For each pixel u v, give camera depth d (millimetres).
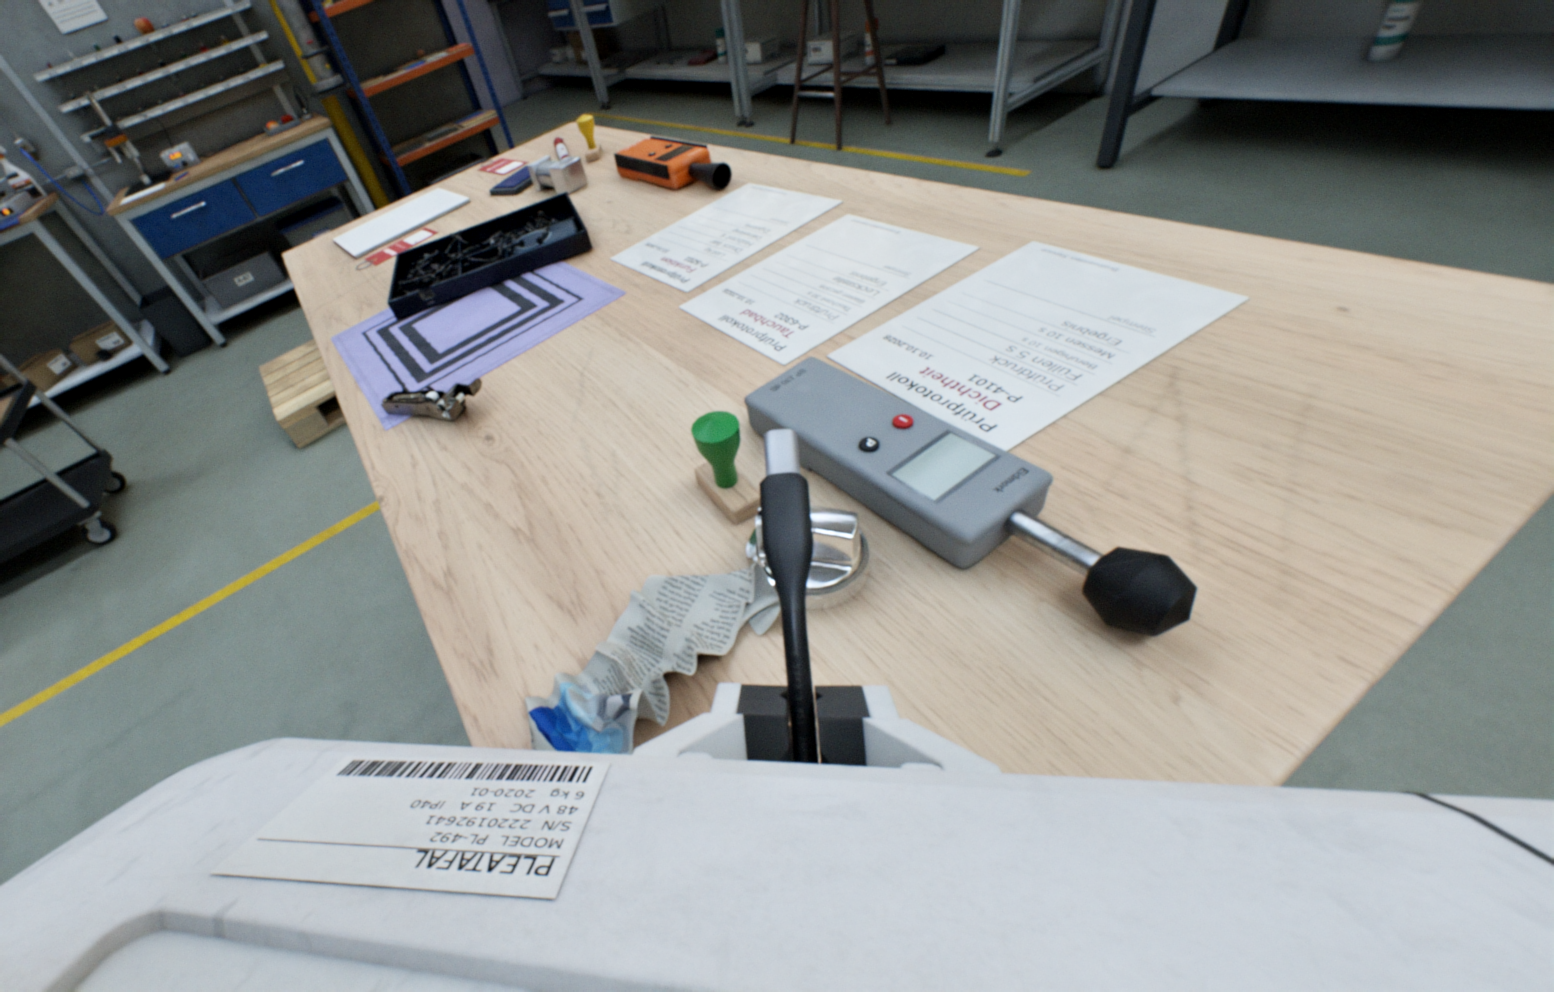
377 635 1601
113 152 3057
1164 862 61
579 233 720
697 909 61
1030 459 348
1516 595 1003
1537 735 875
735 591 332
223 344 3474
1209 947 51
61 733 1649
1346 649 242
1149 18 2016
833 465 356
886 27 3515
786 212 667
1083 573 272
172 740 1530
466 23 3494
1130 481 321
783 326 509
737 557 353
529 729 310
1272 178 2000
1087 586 265
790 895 61
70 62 3019
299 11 3058
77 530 2420
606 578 368
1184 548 288
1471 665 953
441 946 60
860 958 54
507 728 314
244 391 2966
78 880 74
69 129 3223
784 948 55
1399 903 54
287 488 2233
